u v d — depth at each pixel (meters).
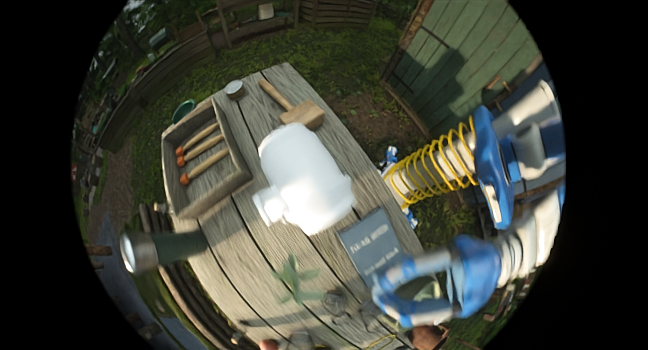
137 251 0.061
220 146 0.376
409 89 1.239
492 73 0.338
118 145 0.808
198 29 0.948
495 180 0.148
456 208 1.170
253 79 0.488
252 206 0.343
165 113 1.145
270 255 0.306
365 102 1.469
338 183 0.223
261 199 0.232
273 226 0.333
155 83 1.014
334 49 1.831
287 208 0.232
